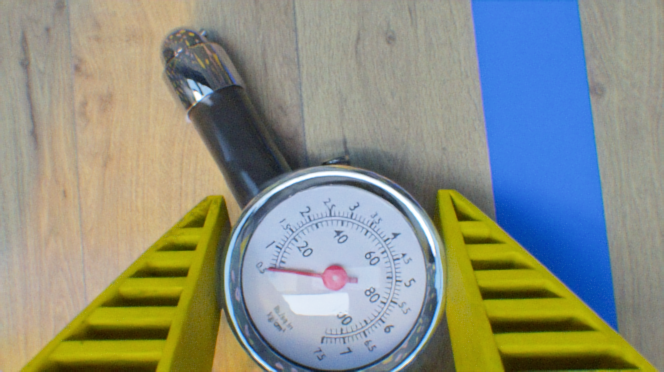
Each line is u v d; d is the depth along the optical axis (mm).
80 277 147
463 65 147
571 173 145
